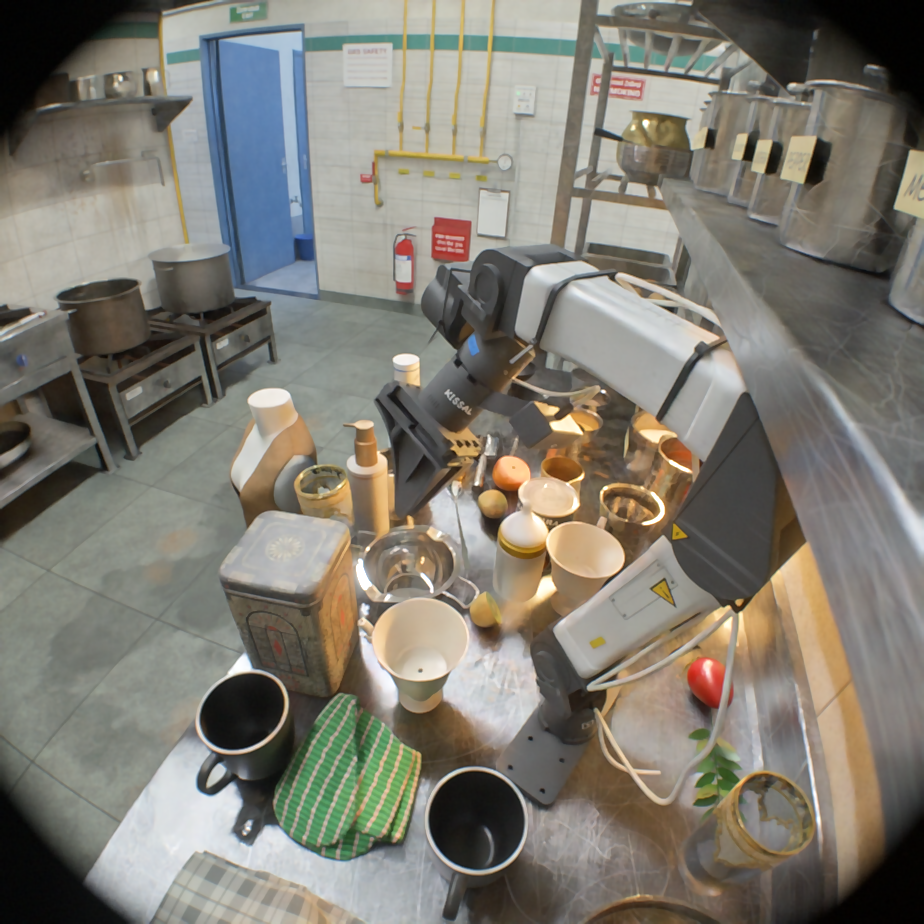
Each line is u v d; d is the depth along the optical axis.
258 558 0.483
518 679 0.599
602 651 0.427
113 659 1.437
